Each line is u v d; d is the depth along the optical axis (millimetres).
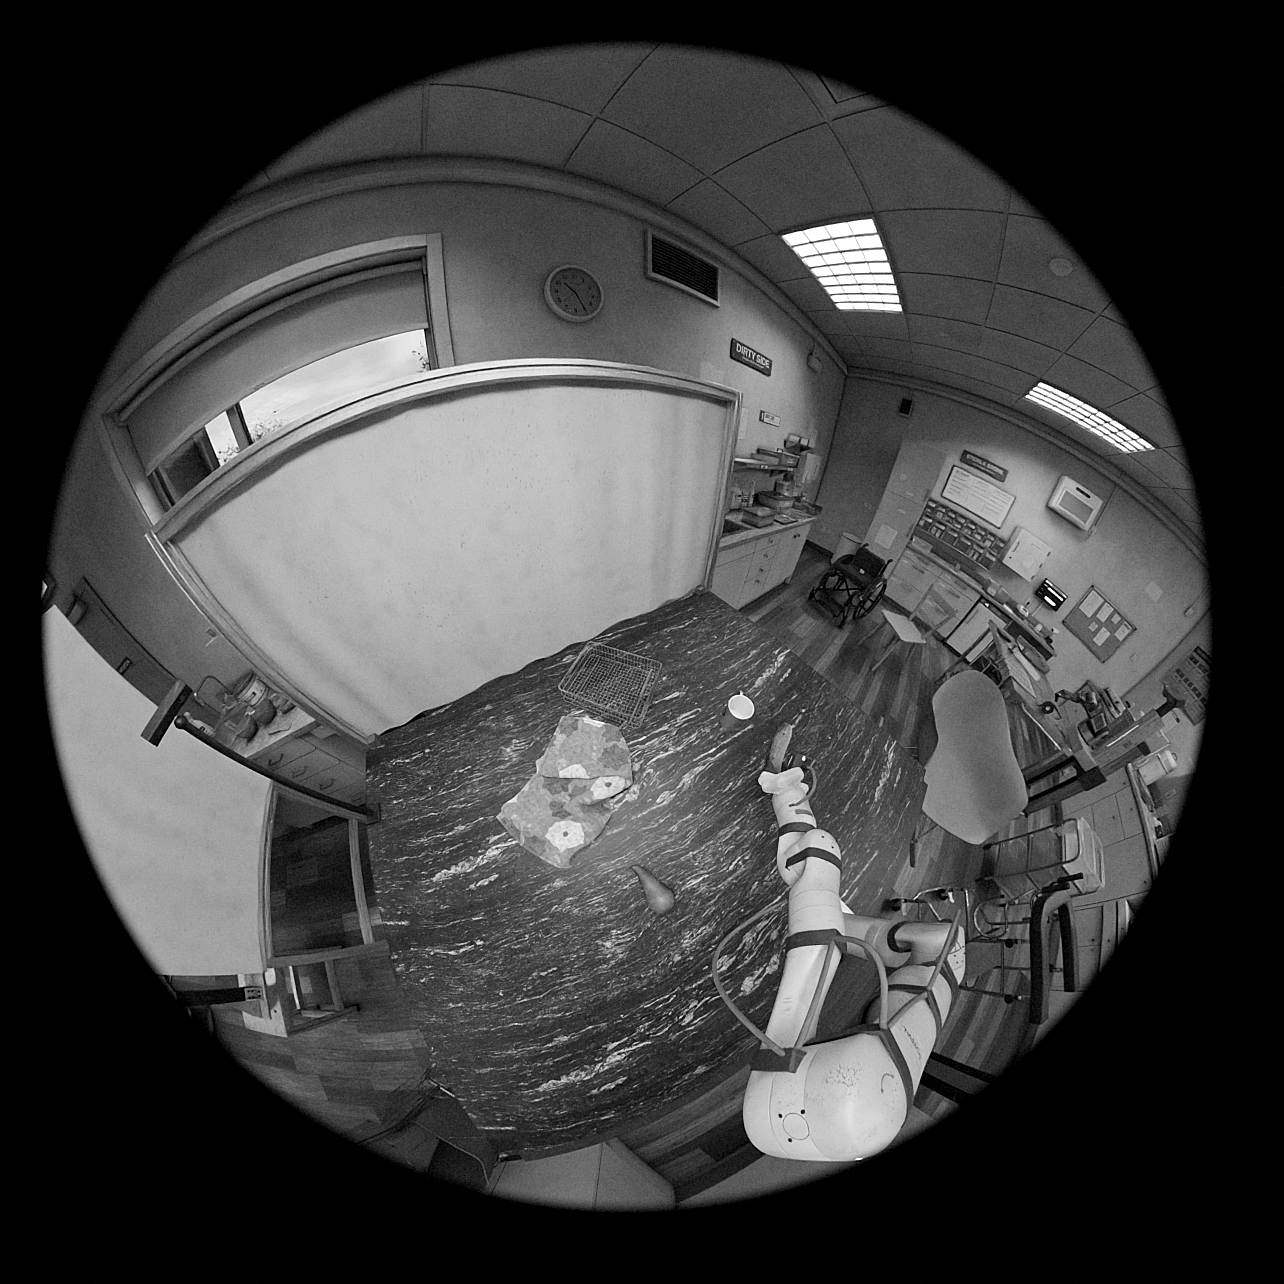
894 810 408
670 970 245
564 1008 170
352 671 475
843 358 1530
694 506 889
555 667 887
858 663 1789
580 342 778
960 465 1171
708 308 839
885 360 1122
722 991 92
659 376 470
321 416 165
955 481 1308
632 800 559
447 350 530
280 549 235
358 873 528
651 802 554
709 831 488
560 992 200
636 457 644
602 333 783
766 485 2272
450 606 600
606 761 615
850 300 592
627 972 245
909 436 1563
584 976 234
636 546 858
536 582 715
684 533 951
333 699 459
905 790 438
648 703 747
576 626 920
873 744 581
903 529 1920
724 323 944
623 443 600
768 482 2260
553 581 759
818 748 612
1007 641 711
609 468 633
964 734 664
